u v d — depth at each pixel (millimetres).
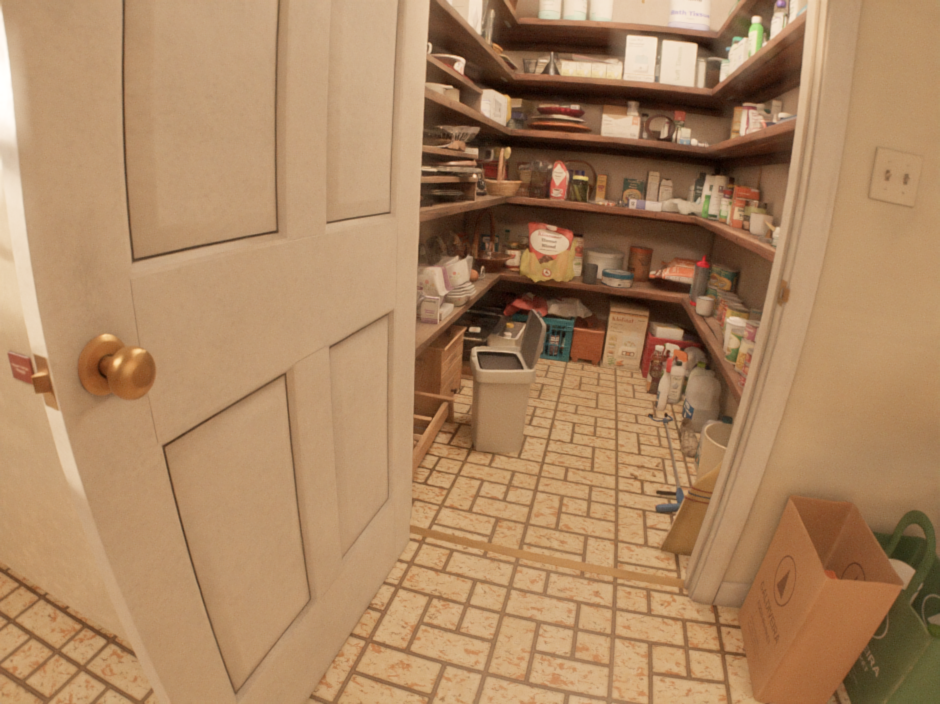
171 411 562
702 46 2435
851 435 1072
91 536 477
